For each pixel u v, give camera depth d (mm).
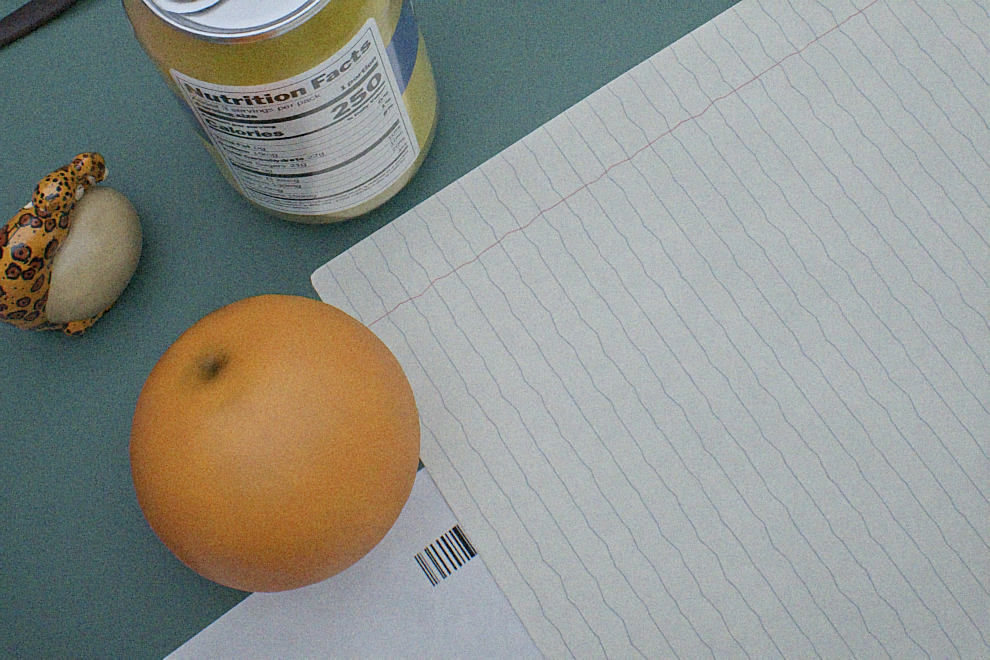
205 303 483
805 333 460
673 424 454
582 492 449
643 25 503
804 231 472
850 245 469
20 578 457
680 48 498
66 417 474
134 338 481
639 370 461
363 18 399
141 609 450
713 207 477
